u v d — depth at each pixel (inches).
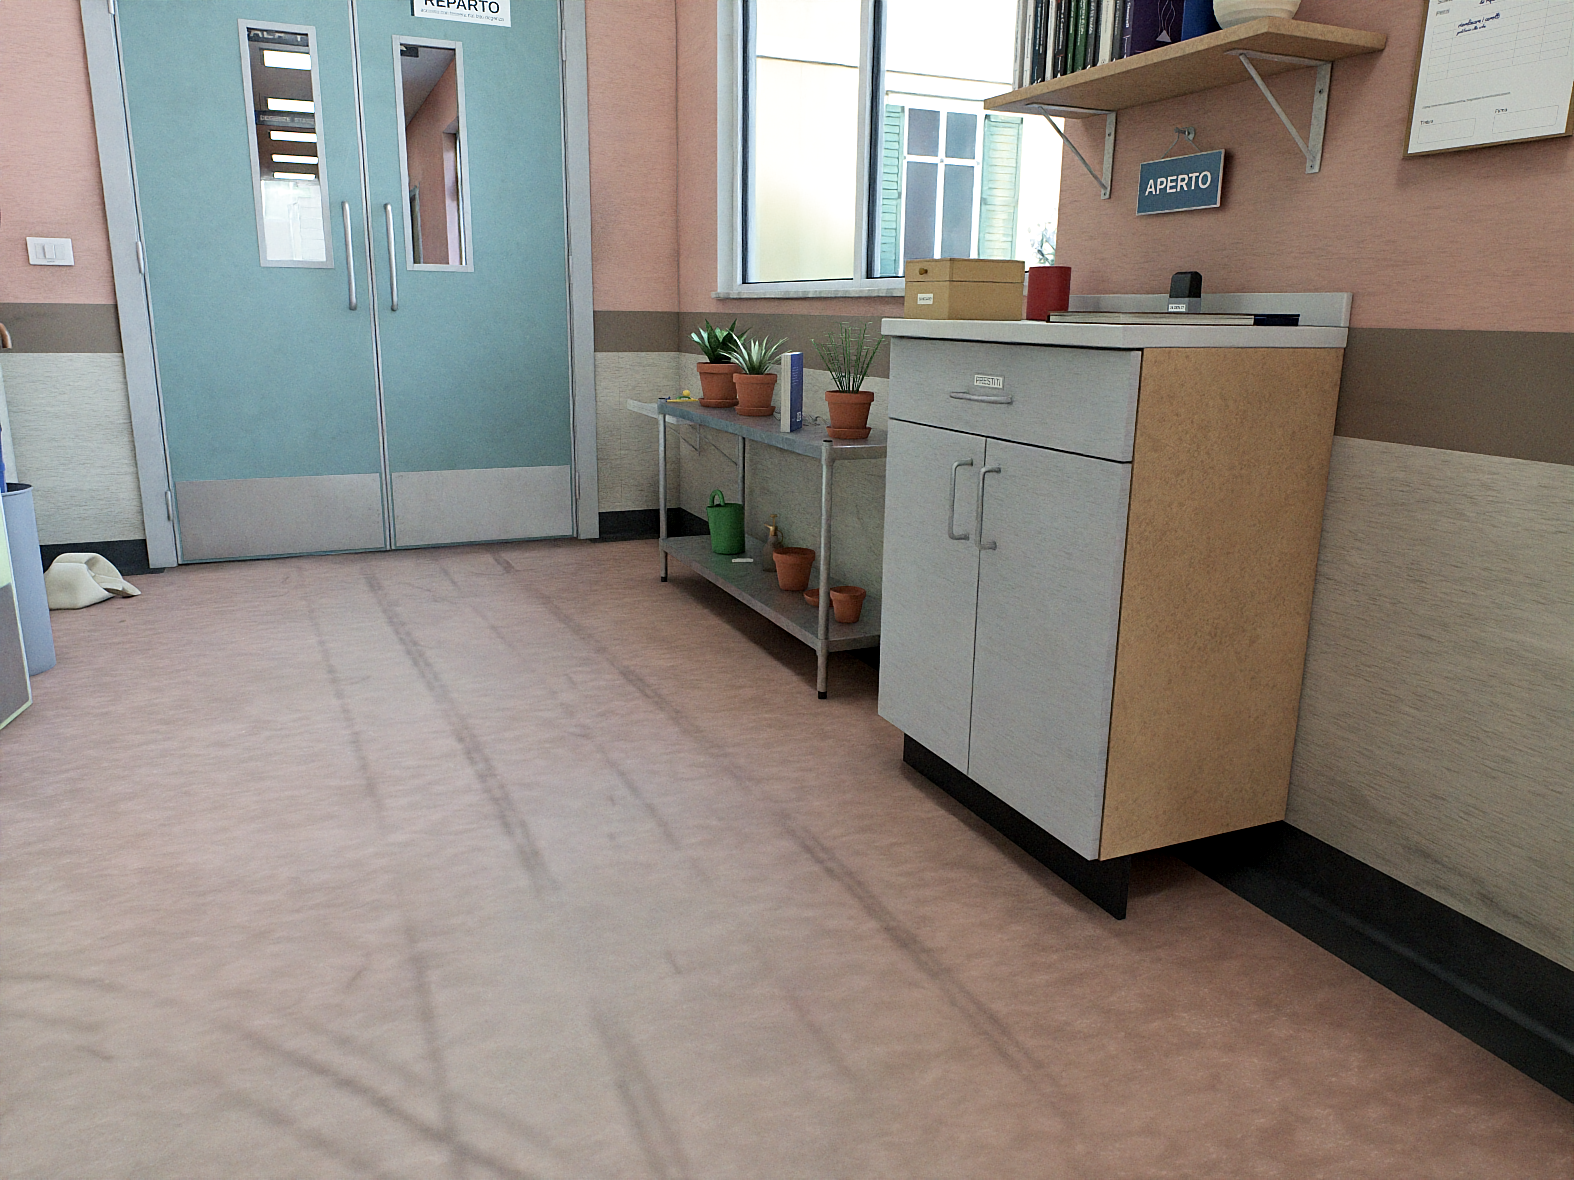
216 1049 55.26
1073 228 87.16
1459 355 59.13
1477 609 59.37
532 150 162.57
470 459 168.65
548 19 159.58
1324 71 65.13
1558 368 54.57
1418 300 61.10
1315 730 69.71
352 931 65.82
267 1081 53.05
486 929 66.24
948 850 76.80
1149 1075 54.37
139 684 107.58
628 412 176.72
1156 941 66.01
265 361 154.65
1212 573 65.06
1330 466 67.11
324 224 153.76
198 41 143.51
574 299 169.06
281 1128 50.04
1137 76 69.58
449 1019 57.85
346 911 67.97
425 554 165.31
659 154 169.95
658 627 129.34
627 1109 51.55
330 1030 56.83
